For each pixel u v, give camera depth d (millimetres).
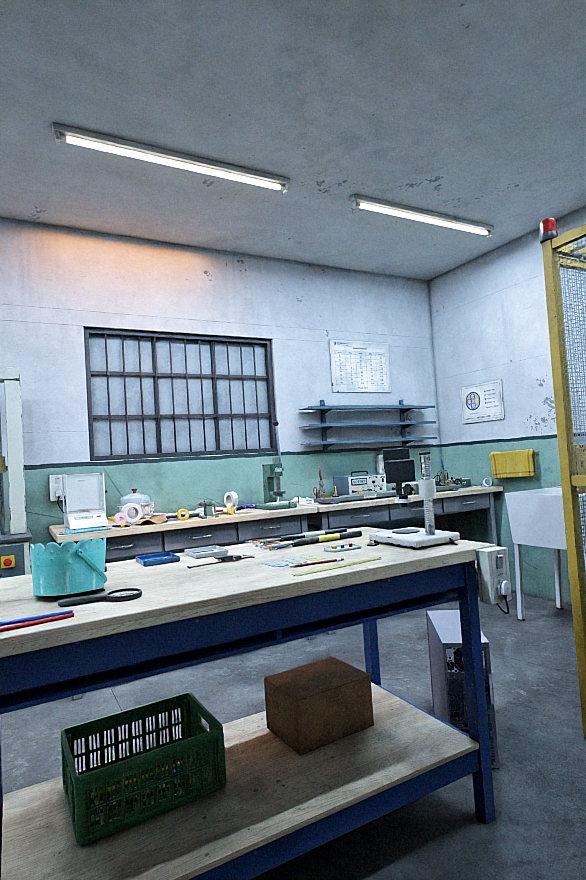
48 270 3360
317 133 2611
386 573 1449
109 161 2739
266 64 2145
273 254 4077
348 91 2330
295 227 3634
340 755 1615
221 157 2762
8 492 3172
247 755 1647
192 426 3836
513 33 2072
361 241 3938
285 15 1919
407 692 2553
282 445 4085
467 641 1665
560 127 2697
